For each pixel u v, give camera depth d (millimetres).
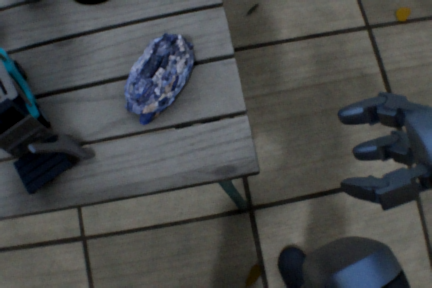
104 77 585
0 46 608
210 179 542
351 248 569
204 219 1252
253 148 549
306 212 1241
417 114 501
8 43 608
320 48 1367
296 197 1254
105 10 612
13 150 532
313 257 627
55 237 1258
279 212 1245
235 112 564
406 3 1395
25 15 619
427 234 1202
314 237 1221
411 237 1203
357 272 517
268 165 1281
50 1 622
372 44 1363
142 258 1230
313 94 1329
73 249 1245
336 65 1350
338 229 1223
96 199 543
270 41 1382
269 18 1401
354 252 552
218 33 592
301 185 1261
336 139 1290
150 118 547
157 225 1255
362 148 595
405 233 1207
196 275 1211
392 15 1385
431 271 1173
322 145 1288
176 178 545
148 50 553
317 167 1272
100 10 612
